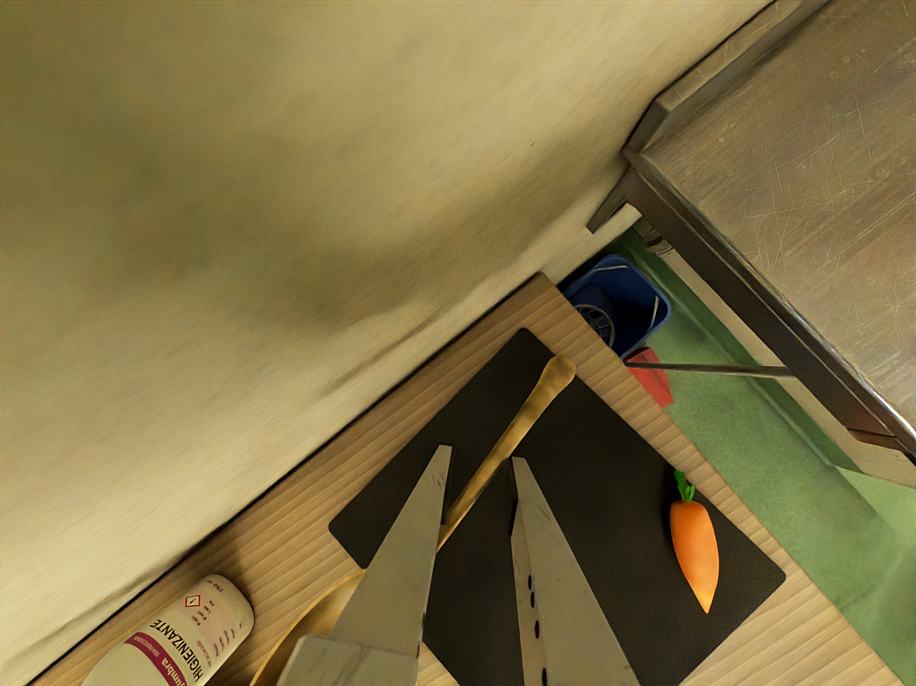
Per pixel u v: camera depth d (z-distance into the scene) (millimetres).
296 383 170
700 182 197
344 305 130
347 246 97
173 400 104
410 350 310
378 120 67
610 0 84
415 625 84
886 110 189
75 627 350
